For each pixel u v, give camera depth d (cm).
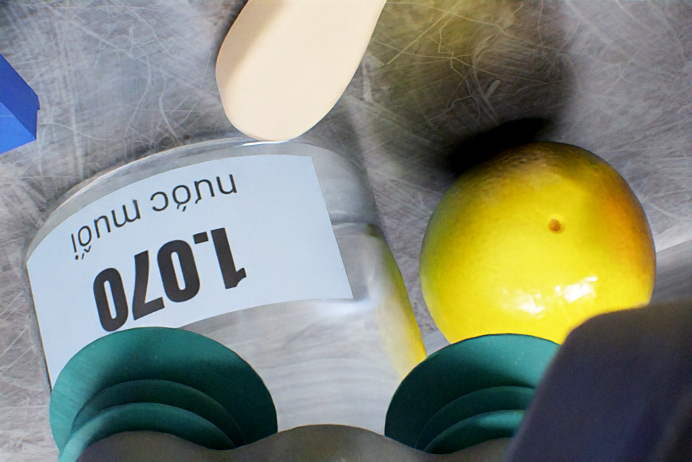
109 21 37.1
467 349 20.4
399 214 51.8
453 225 46.3
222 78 39.2
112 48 38.2
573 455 6.5
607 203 45.4
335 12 36.6
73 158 42.4
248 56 37.7
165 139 43.0
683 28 45.6
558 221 44.9
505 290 45.0
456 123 47.0
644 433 5.8
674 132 52.1
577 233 44.8
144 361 20.3
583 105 48.3
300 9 36.1
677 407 5.7
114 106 40.6
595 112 49.0
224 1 37.7
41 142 41.2
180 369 20.4
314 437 18.9
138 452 18.9
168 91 40.8
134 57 38.8
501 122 47.8
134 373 20.3
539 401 7.5
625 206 46.0
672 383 5.8
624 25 44.4
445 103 45.7
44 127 40.6
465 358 20.4
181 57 39.5
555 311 44.8
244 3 38.1
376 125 45.7
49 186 43.4
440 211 47.5
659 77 48.0
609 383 6.5
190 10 37.7
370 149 47.0
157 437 19.2
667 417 5.7
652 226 59.3
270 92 39.1
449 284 46.4
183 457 19.0
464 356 20.4
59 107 39.9
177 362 20.4
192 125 42.7
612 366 6.6
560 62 45.4
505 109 47.1
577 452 6.5
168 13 37.5
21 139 35.7
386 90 44.0
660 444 5.7
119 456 18.8
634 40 45.4
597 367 6.8
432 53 42.9
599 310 45.1
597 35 44.5
